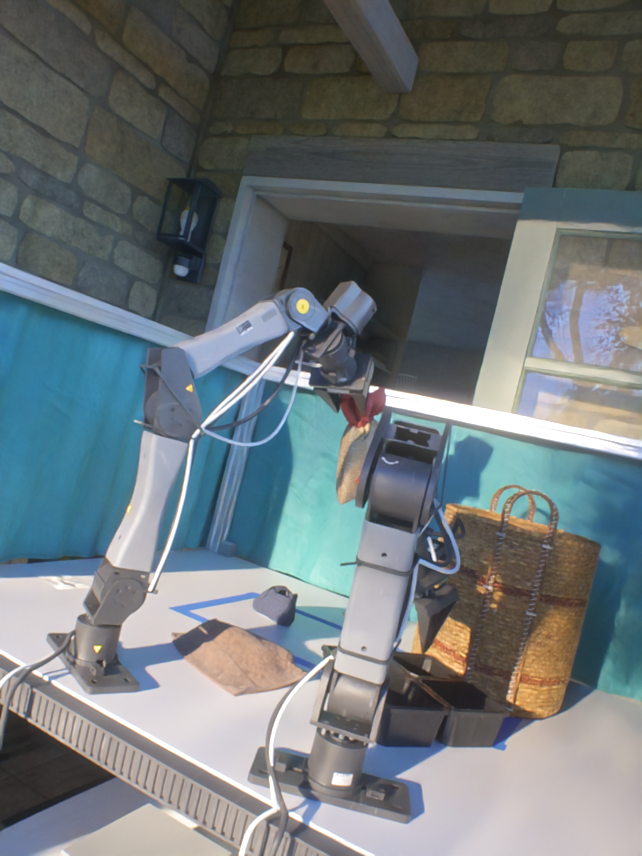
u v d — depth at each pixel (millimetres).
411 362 6904
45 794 1960
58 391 1359
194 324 2378
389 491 677
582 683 1566
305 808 723
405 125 2104
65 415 1398
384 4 1826
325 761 751
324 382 1150
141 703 876
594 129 1864
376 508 692
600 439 1479
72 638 936
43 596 1189
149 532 943
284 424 1901
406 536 694
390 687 1037
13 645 951
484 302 4615
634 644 1451
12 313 1226
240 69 2408
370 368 1164
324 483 1822
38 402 1318
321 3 2284
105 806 1610
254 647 1094
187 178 2288
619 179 1817
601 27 1872
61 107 1906
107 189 2135
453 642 1182
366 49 1912
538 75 1947
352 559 1762
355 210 2319
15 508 1322
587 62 1882
